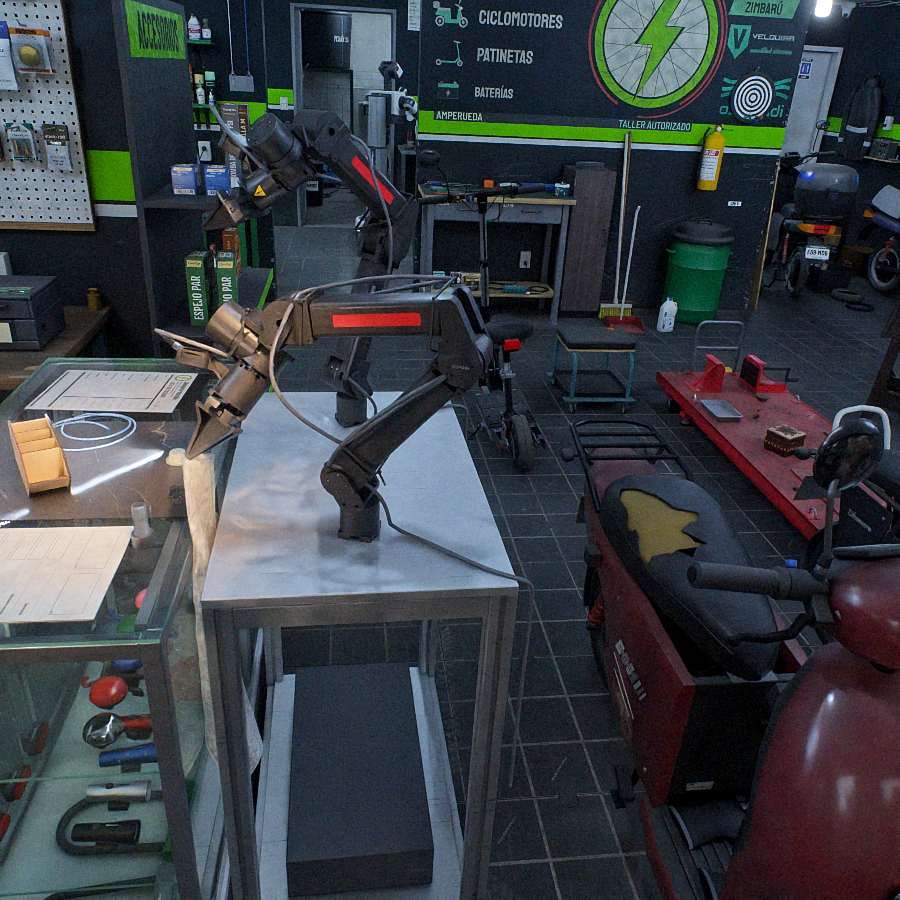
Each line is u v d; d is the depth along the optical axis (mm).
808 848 1011
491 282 5680
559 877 1712
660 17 5141
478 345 1015
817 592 1047
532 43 5121
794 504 2949
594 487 1972
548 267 5795
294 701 1805
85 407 1528
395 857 1476
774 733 1095
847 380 4757
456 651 2362
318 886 1482
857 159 8000
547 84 5241
